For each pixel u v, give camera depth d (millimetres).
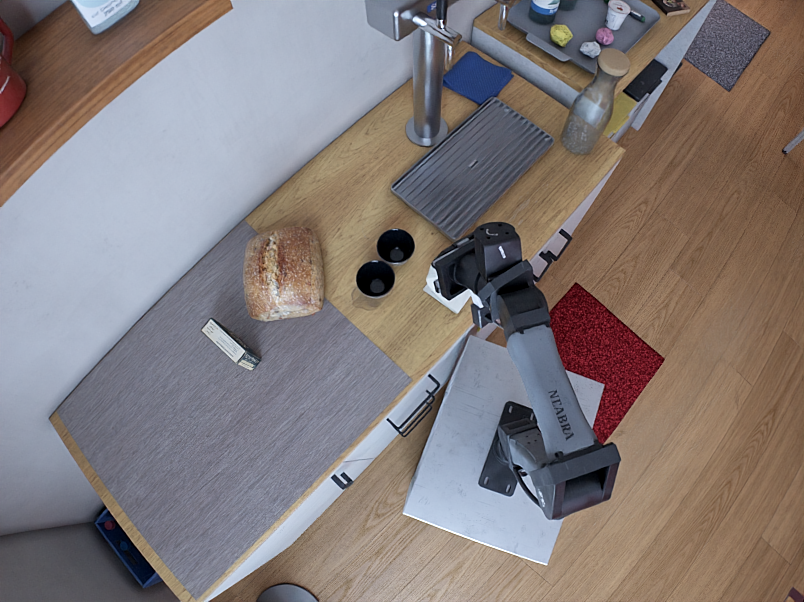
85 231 728
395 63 1103
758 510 1638
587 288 1956
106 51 406
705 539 1618
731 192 2098
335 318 999
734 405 1781
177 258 985
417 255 1041
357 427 929
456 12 1127
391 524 1687
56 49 415
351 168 1114
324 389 953
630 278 1966
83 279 793
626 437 1762
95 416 939
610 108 1708
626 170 2136
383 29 733
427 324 992
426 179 1096
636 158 2158
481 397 996
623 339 1879
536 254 1068
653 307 1924
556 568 1618
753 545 1594
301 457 912
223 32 677
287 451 916
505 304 642
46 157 395
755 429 1744
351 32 906
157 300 1023
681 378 1826
